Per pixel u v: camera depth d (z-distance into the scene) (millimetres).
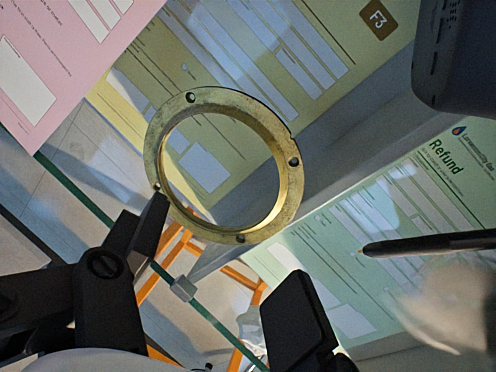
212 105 187
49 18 198
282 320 124
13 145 1546
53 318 61
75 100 222
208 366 1920
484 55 85
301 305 119
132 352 57
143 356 53
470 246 170
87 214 1620
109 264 72
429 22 119
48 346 68
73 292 65
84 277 64
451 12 95
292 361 108
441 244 175
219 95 183
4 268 1050
